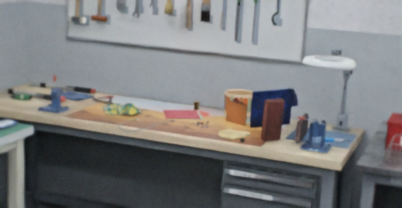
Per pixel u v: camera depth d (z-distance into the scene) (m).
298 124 3.134
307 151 3.047
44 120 3.430
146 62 3.871
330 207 3.015
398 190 3.503
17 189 3.246
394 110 3.429
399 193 3.504
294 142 3.178
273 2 3.522
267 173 3.083
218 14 3.642
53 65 4.095
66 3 3.956
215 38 3.675
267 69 3.622
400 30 3.344
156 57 3.842
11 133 3.096
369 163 2.924
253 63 3.644
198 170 3.889
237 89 3.658
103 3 3.874
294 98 3.472
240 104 3.415
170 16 3.743
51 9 4.023
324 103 3.549
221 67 3.714
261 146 3.086
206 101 3.786
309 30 3.501
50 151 4.226
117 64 3.940
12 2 3.961
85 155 4.141
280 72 3.600
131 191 4.076
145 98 3.919
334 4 3.431
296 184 3.012
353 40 3.432
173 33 3.757
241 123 3.427
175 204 3.986
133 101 3.821
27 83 4.146
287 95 3.438
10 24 3.969
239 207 3.174
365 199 2.952
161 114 3.564
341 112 3.418
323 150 3.038
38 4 4.047
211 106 3.781
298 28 3.502
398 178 2.884
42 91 3.955
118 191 4.108
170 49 3.779
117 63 3.938
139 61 3.885
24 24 4.089
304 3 3.466
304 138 3.239
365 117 3.488
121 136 3.327
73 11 3.954
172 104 3.797
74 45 4.016
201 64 3.752
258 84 3.657
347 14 3.418
